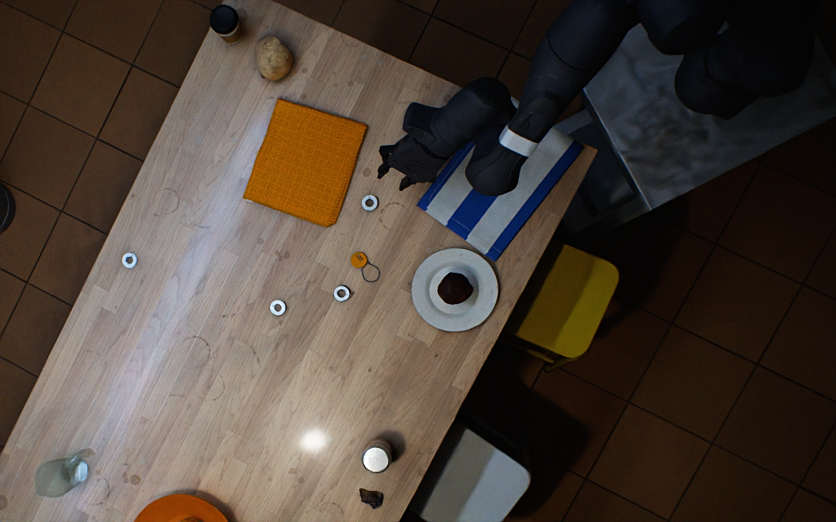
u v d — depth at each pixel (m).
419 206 1.813
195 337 1.893
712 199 2.593
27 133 2.904
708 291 2.598
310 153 1.838
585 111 2.510
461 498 2.070
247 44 1.868
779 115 1.689
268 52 1.796
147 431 1.911
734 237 2.586
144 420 1.912
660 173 1.722
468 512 2.068
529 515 2.682
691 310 2.606
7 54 2.911
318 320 1.853
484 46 2.684
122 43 2.852
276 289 1.865
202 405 1.892
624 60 1.730
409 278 1.824
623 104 1.731
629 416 2.635
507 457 2.054
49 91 2.891
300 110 1.838
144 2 2.840
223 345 1.884
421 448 1.825
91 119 2.871
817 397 2.558
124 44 2.852
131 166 2.853
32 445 1.951
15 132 2.910
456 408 1.813
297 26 1.852
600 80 1.737
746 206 2.580
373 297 1.835
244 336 1.877
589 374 2.651
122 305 1.916
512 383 2.684
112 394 1.922
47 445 1.945
